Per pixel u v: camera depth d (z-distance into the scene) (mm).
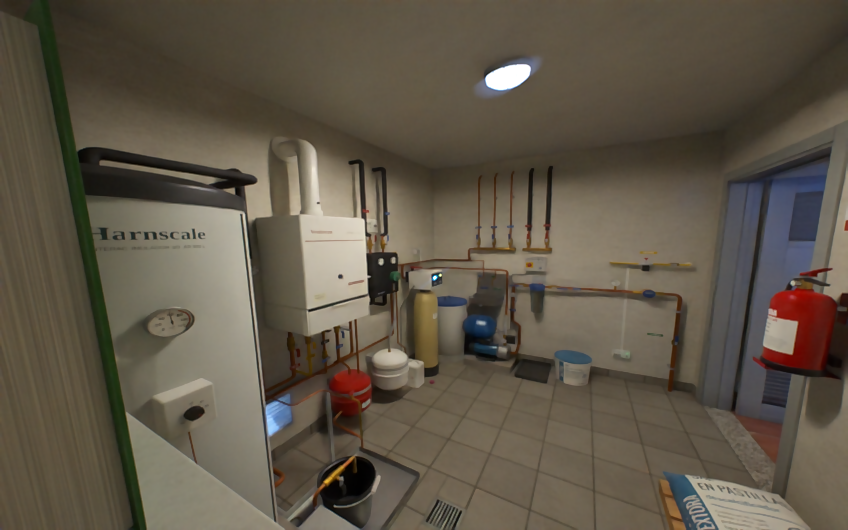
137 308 551
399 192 2542
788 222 1723
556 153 2486
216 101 1272
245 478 772
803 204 1695
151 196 555
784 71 1278
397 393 2291
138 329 554
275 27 972
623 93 1457
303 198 1481
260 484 840
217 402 688
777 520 968
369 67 1207
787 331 1032
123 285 534
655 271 2268
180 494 170
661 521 1242
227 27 970
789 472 1204
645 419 1929
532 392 2280
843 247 1019
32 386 115
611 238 2378
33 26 111
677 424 1874
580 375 2348
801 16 954
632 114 1713
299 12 909
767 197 1773
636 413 1995
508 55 1139
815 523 1064
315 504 1005
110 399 135
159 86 1103
